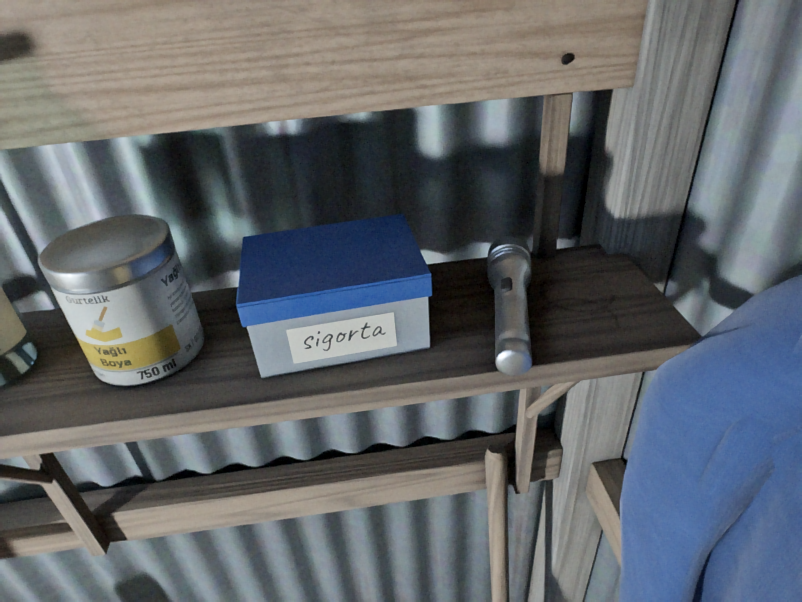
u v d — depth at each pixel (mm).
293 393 455
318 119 567
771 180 470
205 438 802
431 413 844
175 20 432
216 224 628
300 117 487
